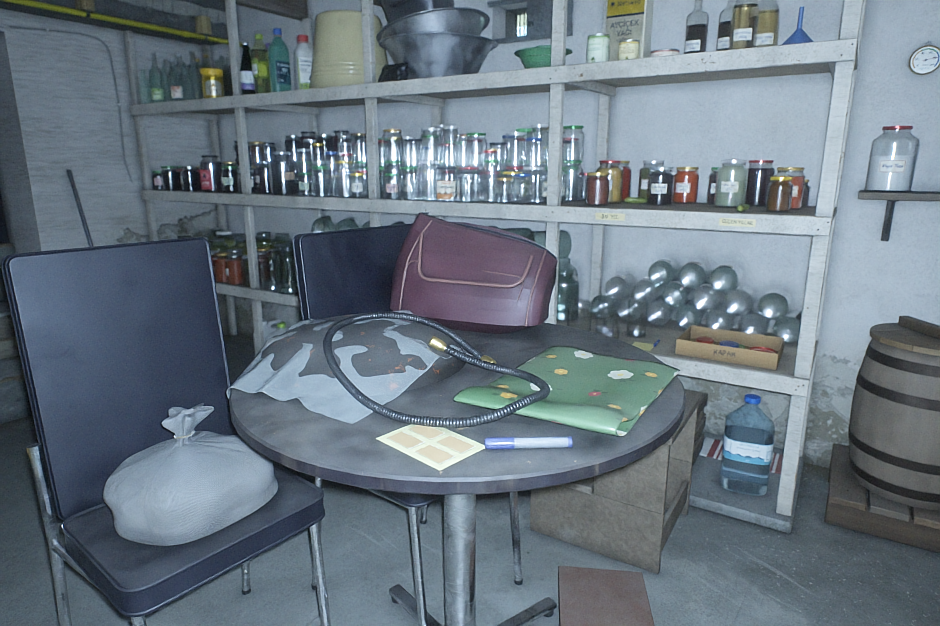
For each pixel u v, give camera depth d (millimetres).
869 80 2057
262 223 3867
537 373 1208
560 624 1416
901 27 1985
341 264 1563
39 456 1196
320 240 1512
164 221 3725
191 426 1179
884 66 2028
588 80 2022
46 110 3116
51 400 1201
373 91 2506
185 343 1399
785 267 2308
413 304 1564
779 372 1917
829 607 1623
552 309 2286
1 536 1933
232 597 1659
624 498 1758
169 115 3596
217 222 4039
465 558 1321
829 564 1797
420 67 2491
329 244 1533
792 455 1931
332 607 1622
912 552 1853
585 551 1856
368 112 2567
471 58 2510
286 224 3749
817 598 1656
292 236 3742
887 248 2124
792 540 1911
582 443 922
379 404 1023
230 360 3666
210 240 3554
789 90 2186
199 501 1107
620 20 2252
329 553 1846
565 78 2060
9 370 2893
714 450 2423
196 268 1411
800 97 2173
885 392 1873
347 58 2670
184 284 1391
